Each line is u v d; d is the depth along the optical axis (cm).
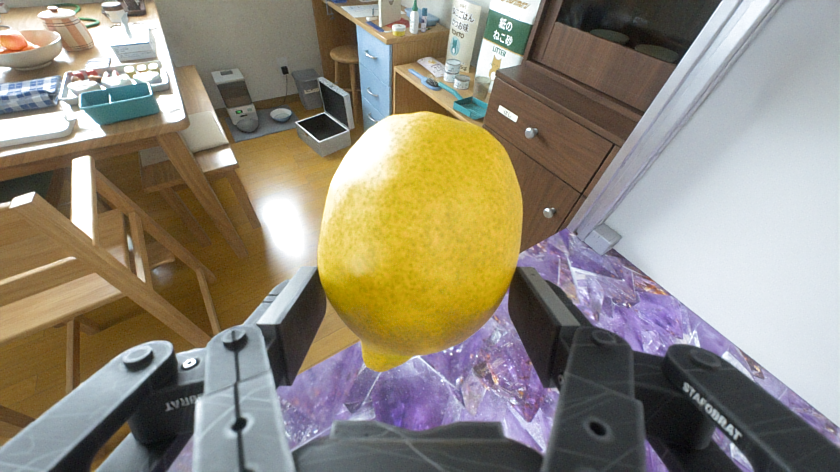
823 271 35.3
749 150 37.0
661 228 48.7
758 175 37.1
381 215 8.2
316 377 39.4
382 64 149.0
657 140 41.4
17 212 48.8
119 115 81.8
